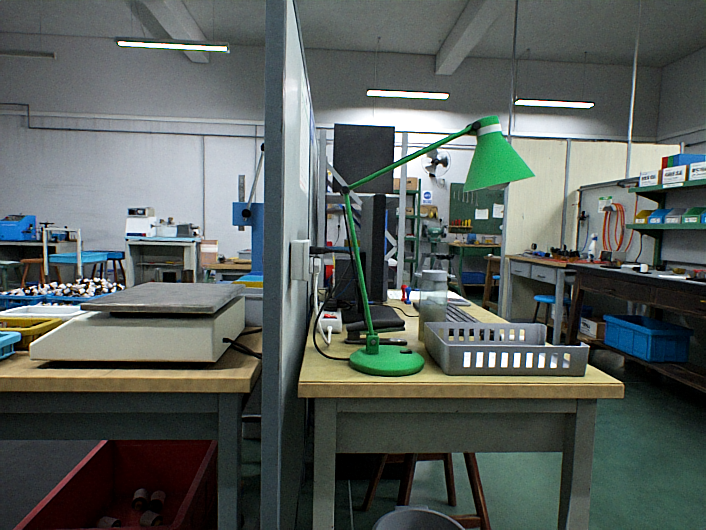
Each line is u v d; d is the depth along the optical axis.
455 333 1.017
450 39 6.146
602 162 4.436
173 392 0.785
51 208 6.834
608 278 2.818
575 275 3.466
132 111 6.788
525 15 5.645
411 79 7.004
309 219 1.700
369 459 1.782
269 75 0.709
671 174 2.854
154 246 6.346
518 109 7.148
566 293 4.206
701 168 2.624
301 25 6.099
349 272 1.596
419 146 7.100
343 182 2.001
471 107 7.099
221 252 7.049
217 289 0.958
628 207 3.673
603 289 2.866
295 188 1.048
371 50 6.891
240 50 6.810
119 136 6.807
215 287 0.987
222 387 0.756
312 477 1.798
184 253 5.967
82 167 6.811
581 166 4.426
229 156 6.932
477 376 0.826
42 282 5.430
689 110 6.668
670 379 3.154
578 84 7.173
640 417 2.480
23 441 2.014
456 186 7.159
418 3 5.419
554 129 7.211
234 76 6.836
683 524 1.568
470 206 7.200
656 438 2.228
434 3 5.408
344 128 2.023
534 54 6.872
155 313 0.813
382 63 6.956
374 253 1.125
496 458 1.988
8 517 1.500
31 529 0.972
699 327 2.944
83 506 1.194
